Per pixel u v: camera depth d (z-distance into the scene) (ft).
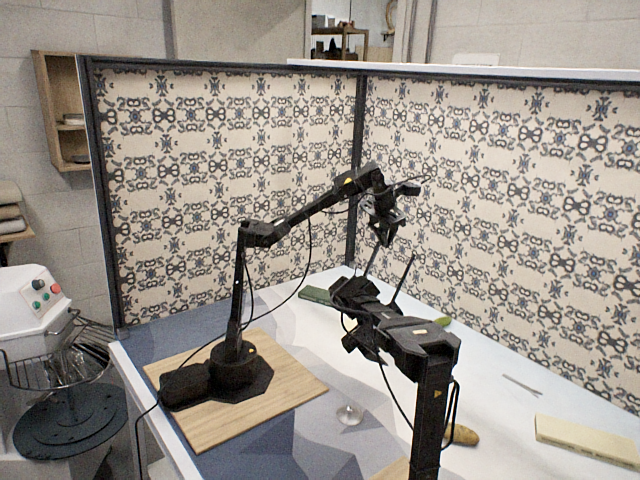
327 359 4.547
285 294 5.766
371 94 5.749
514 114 4.345
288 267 6.036
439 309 5.512
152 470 5.532
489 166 4.643
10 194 7.066
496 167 4.585
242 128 5.031
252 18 9.044
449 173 5.038
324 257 6.378
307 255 6.174
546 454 3.569
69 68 7.941
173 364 4.333
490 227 4.761
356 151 6.014
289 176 5.602
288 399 3.947
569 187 4.075
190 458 3.397
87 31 7.969
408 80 5.253
